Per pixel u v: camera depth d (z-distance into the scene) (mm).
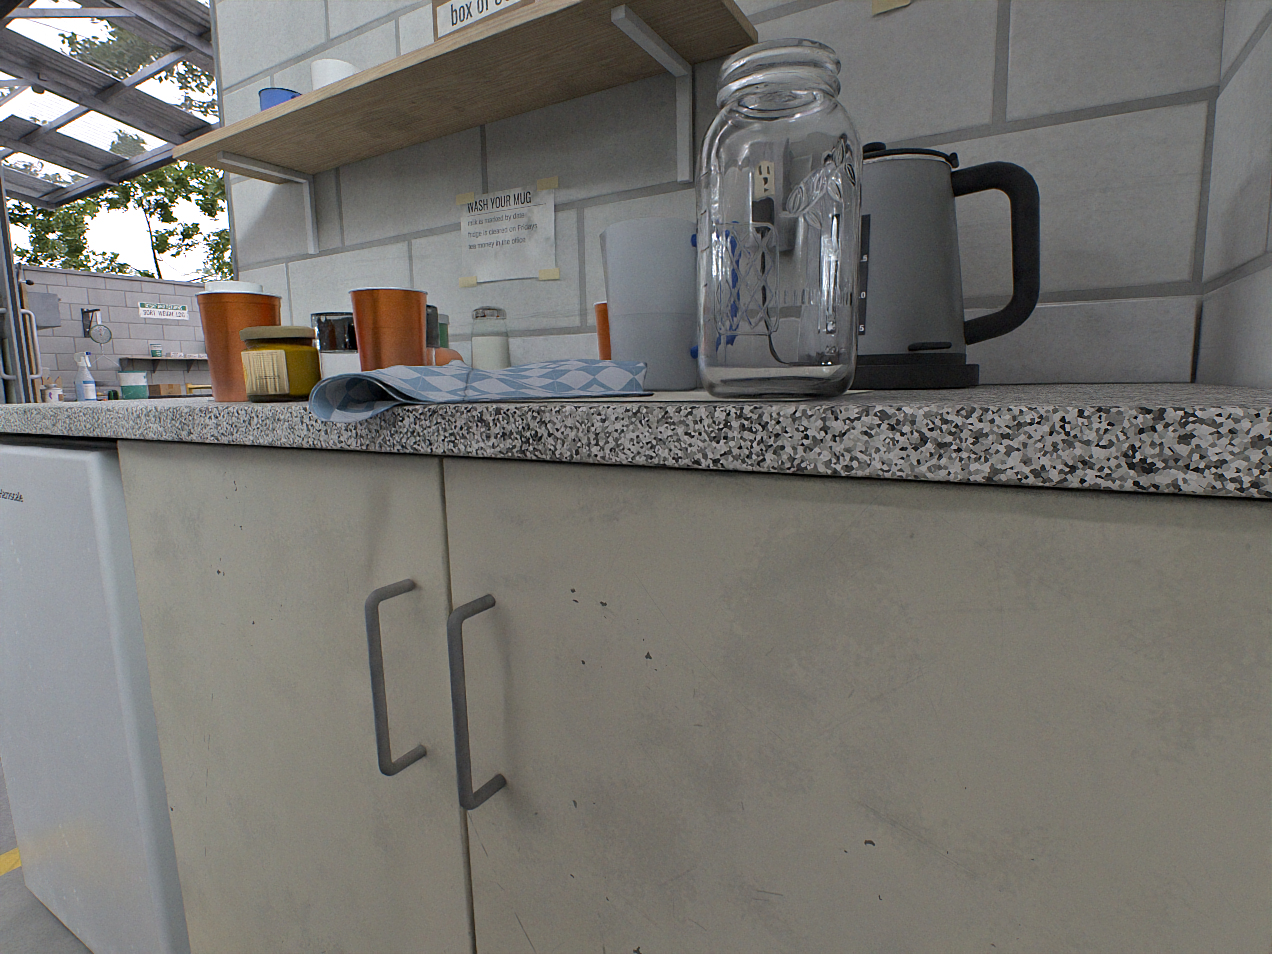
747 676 372
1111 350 716
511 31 824
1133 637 277
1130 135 698
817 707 354
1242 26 584
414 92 991
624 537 402
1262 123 525
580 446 385
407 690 526
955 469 286
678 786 406
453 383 518
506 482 444
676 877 416
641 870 430
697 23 816
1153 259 703
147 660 764
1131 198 705
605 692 425
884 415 298
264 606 617
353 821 591
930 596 317
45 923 1106
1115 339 713
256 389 637
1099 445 258
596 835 446
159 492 693
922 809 332
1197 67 663
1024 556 294
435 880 542
